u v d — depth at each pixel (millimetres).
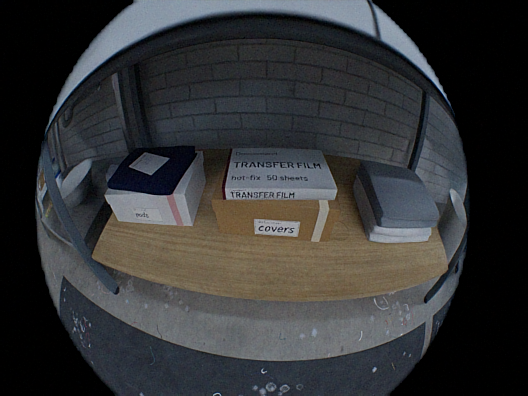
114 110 767
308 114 750
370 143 778
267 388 408
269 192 440
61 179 714
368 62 545
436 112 530
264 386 413
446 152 643
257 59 630
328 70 616
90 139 874
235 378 433
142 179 471
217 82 700
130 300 586
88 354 327
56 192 292
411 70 95
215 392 394
